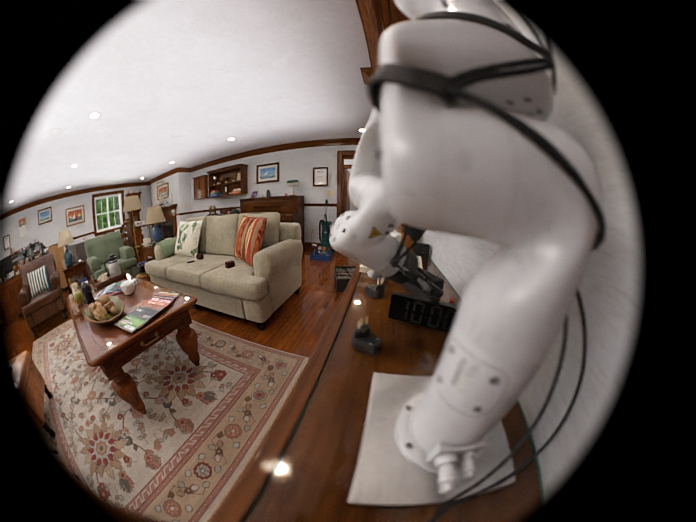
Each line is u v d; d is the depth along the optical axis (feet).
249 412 2.833
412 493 0.305
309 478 0.448
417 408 0.555
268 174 14.155
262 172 14.240
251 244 5.502
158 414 2.240
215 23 1.530
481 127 0.205
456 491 0.251
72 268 4.495
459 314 0.419
